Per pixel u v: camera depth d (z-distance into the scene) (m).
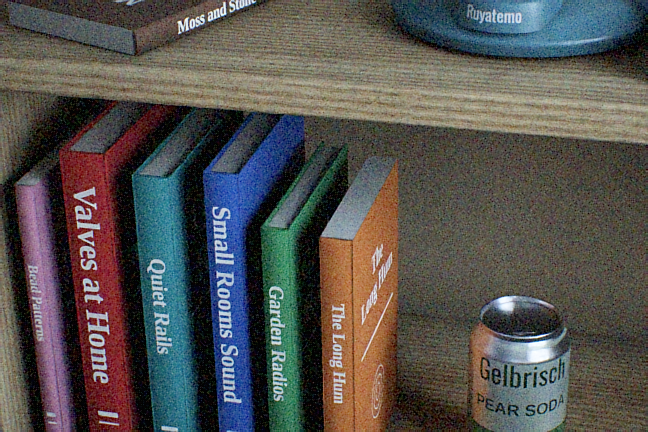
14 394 0.976
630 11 0.818
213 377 1.002
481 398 0.924
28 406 1.000
